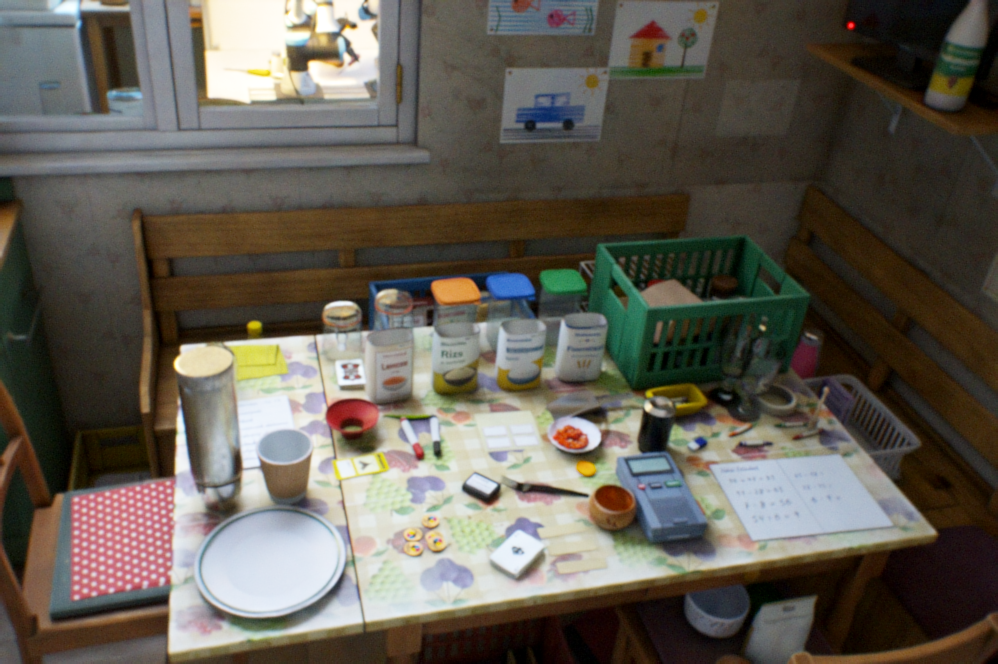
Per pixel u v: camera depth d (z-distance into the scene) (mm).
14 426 1928
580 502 1775
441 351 1962
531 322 2039
